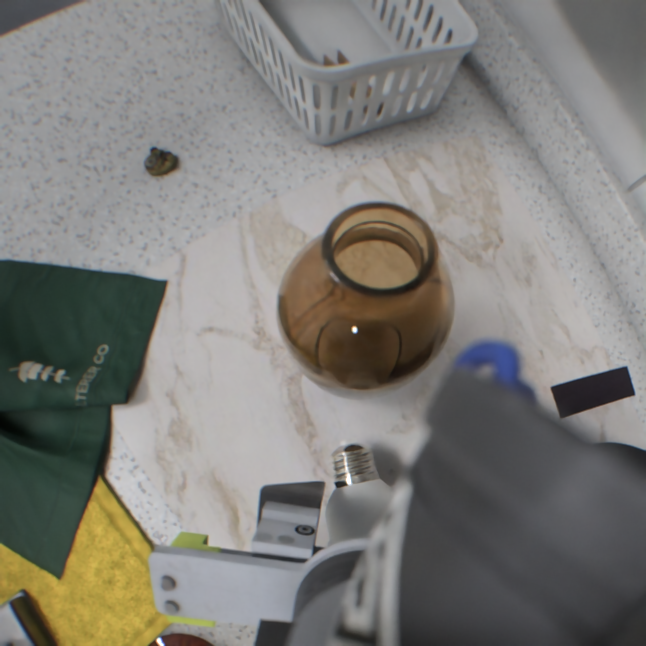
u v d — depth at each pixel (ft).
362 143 0.544
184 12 0.278
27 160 0.280
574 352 0.863
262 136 0.462
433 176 0.623
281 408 0.667
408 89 0.447
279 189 0.523
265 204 0.523
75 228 0.377
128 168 0.378
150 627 0.647
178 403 0.583
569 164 0.640
